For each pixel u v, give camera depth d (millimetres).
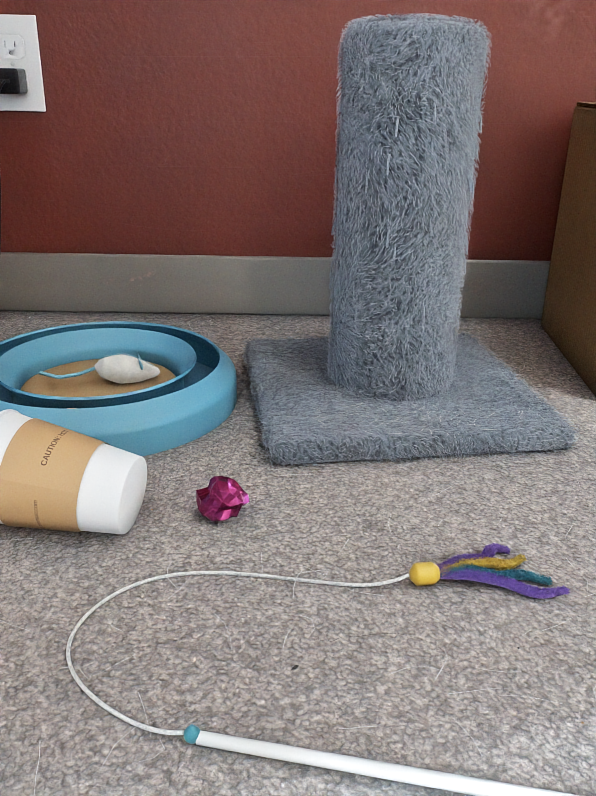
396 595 507
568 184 958
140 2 937
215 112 989
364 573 528
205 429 725
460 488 640
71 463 538
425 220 678
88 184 1025
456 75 637
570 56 965
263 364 838
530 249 1065
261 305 1083
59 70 967
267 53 961
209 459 680
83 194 1030
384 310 714
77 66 966
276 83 975
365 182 679
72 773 374
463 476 659
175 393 702
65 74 969
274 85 976
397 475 659
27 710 410
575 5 941
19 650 452
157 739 394
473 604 499
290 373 814
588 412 791
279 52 960
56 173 1019
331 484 642
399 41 623
